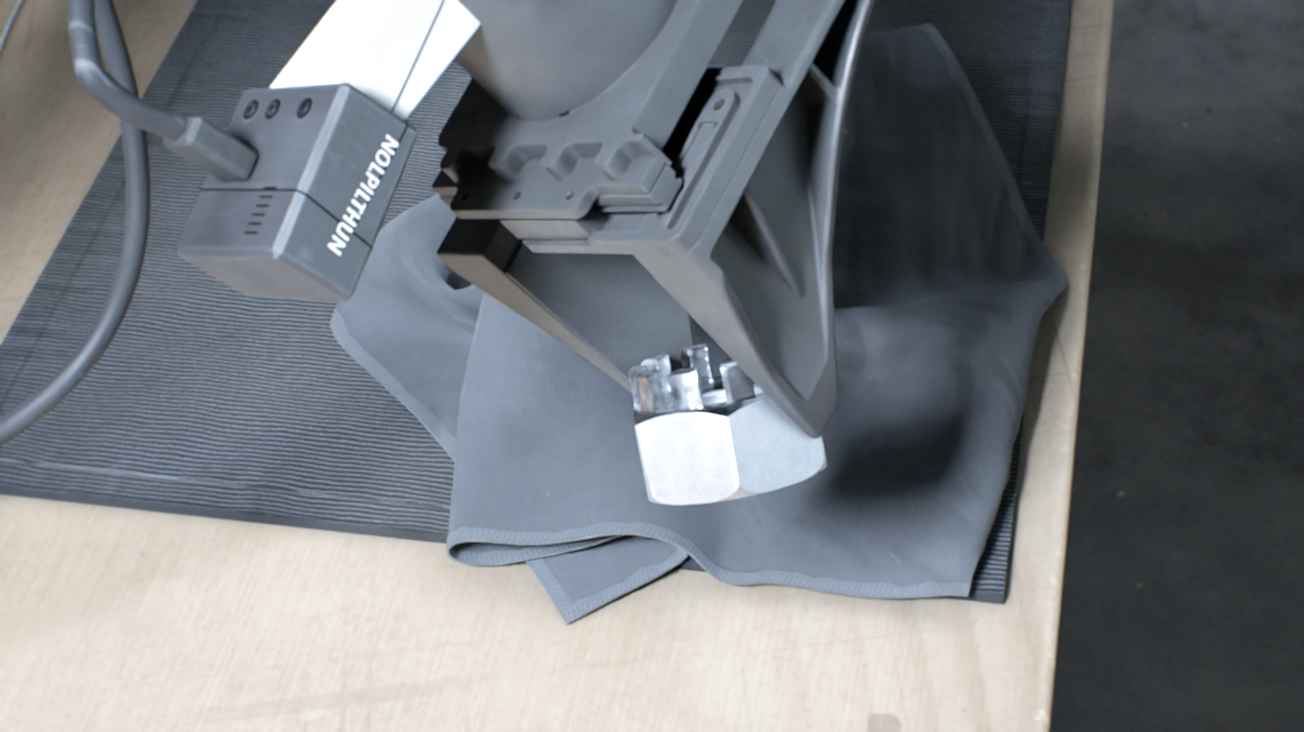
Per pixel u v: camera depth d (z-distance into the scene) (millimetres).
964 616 760
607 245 607
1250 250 2082
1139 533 1843
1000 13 994
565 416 800
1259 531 1840
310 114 565
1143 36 2319
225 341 860
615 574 771
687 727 731
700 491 649
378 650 757
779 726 730
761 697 739
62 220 920
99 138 958
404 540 792
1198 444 1911
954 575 757
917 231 872
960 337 796
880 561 767
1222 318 2019
